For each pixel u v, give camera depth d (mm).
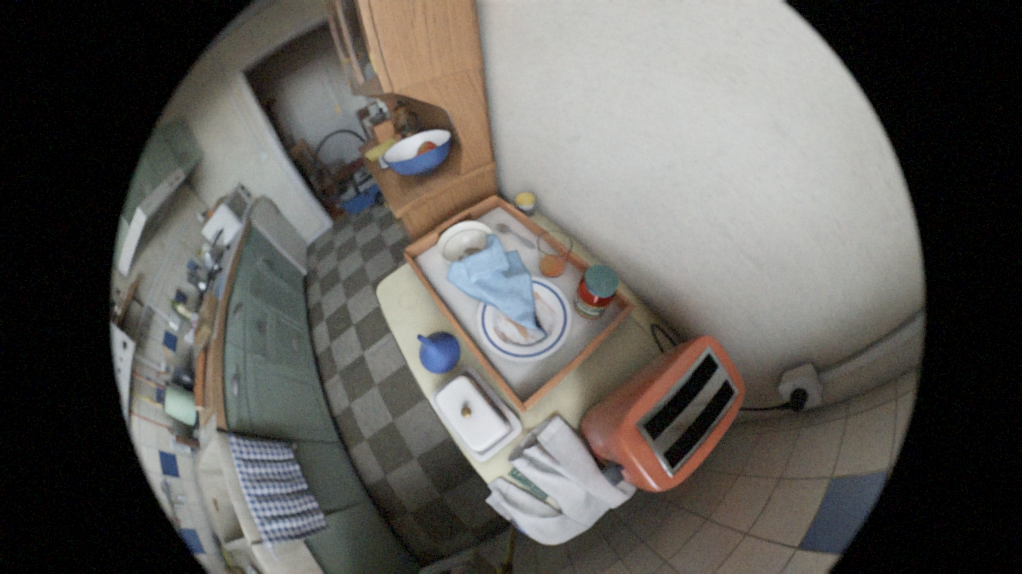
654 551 243
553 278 540
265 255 1009
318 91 1438
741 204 209
